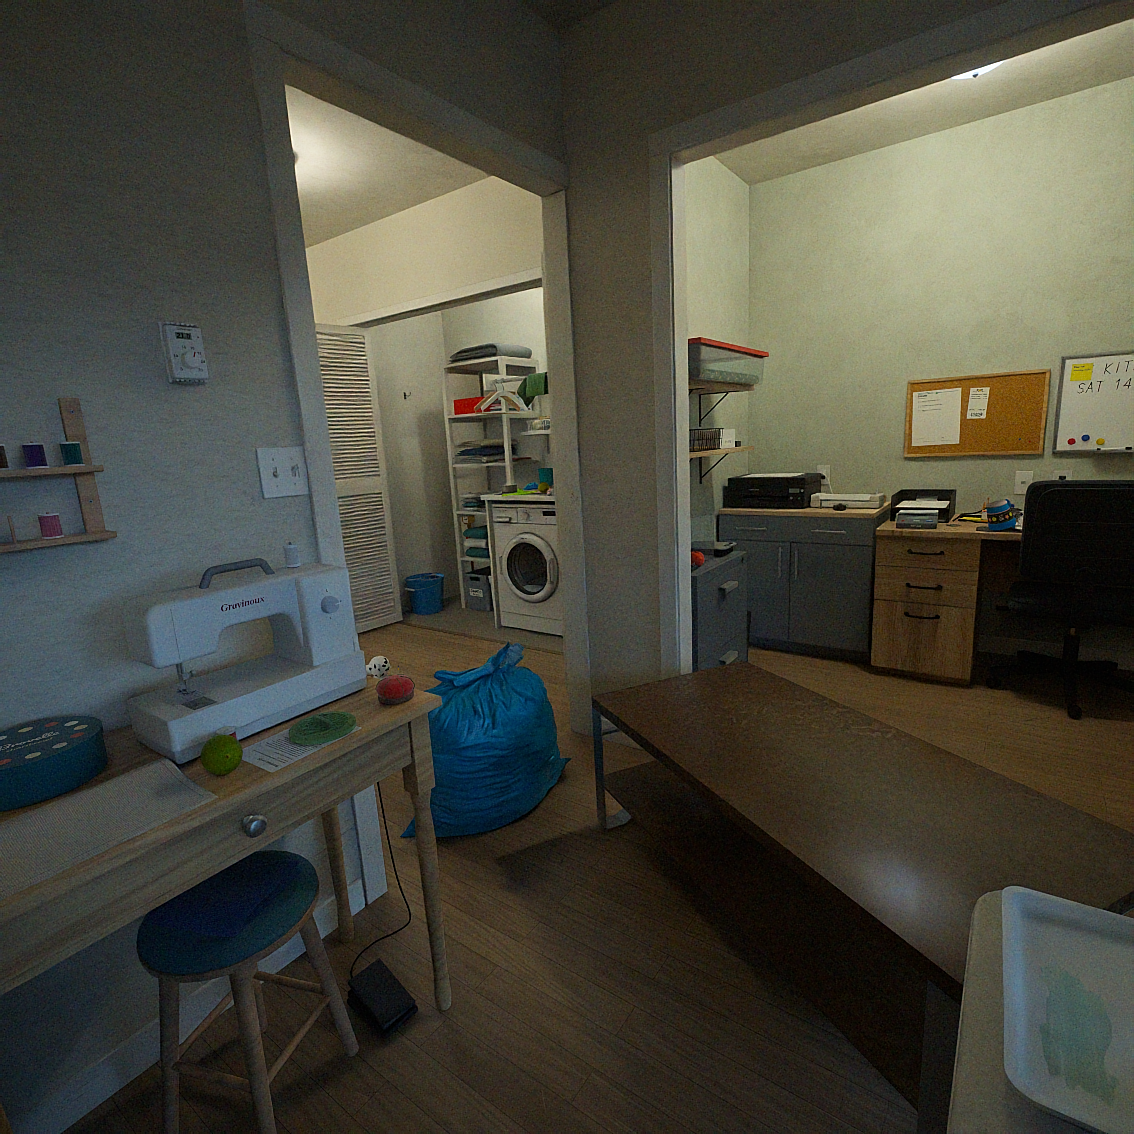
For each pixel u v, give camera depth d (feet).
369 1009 4.476
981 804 4.302
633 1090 3.972
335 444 13.227
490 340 15.373
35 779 3.112
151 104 3.915
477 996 4.710
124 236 3.853
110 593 3.935
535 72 6.755
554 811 6.997
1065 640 9.054
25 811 3.066
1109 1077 1.559
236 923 3.476
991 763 7.467
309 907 3.766
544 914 5.487
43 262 3.550
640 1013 4.498
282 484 4.777
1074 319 9.483
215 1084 4.159
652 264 6.856
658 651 7.841
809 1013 4.425
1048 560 8.331
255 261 4.505
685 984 4.713
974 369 10.323
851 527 10.315
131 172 3.857
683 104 6.381
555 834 6.589
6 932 2.485
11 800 3.074
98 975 4.040
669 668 7.741
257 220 4.495
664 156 6.550
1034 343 9.812
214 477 4.388
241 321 4.457
